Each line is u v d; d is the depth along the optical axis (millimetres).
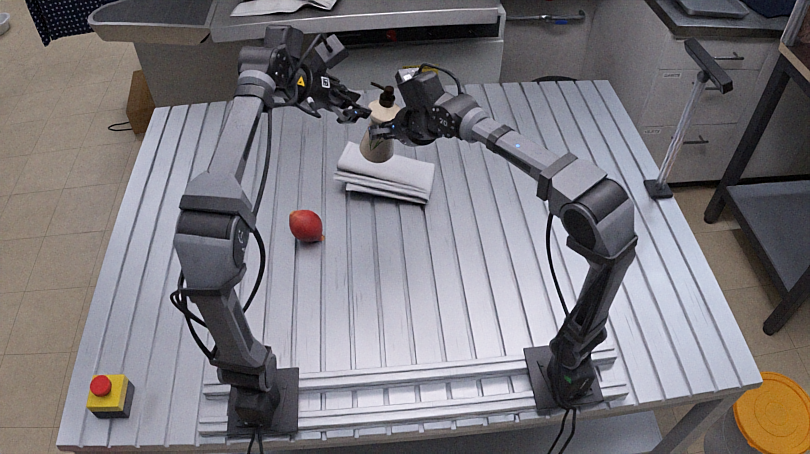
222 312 747
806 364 1879
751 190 2144
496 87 1691
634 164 1469
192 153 1499
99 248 2250
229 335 791
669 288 1204
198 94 2484
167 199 1385
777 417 1461
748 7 1863
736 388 1049
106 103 2930
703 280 1218
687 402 1092
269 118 808
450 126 872
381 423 999
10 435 1696
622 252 735
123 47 3327
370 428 1005
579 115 1605
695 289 1202
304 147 1509
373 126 1028
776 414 1468
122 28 1678
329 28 1680
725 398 1111
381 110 1102
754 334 1973
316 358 1098
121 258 1260
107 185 2500
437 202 1375
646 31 1945
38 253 2230
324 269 1257
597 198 730
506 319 1157
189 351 1104
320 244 1289
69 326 1997
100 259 2212
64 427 984
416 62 1990
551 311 1181
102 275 1227
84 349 1099
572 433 966
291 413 985
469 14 1695
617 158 1484
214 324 775
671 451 1353
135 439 979
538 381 1026
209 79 2434
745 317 2023
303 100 926
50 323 2002
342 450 1487
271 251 1290
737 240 2278
